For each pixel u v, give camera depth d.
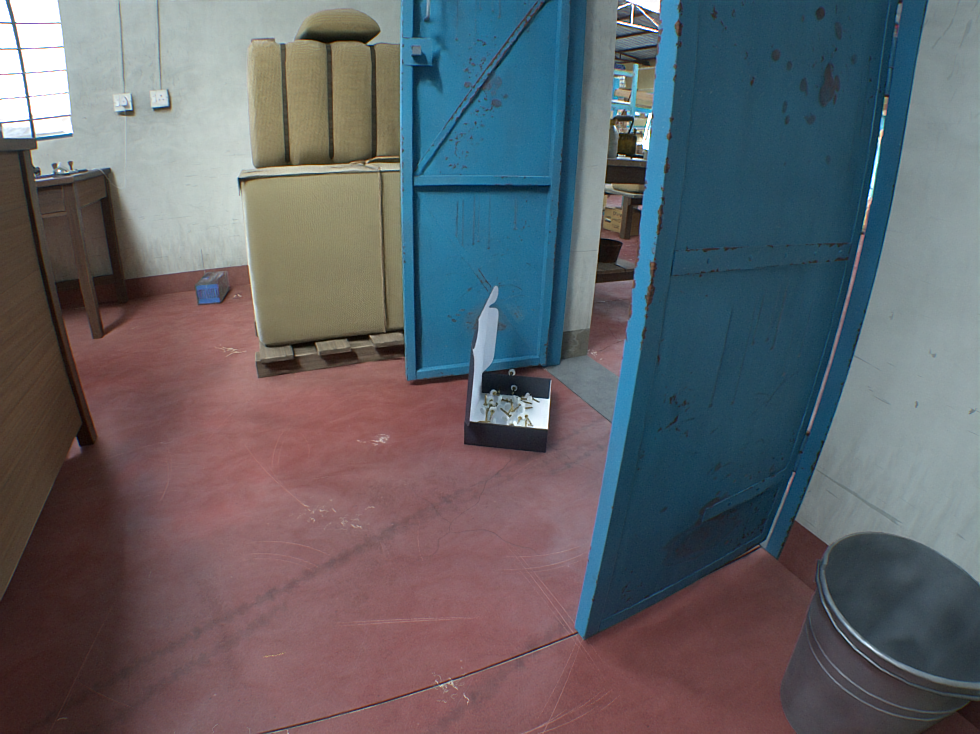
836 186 0.707
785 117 0.597
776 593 0.962
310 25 1.973
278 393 1.713
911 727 0.536
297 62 2.000
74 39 2.026
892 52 0.658
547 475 1.350
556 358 1.986
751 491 0.927
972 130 0.586
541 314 1.851
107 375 1.777
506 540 1.123
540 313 1.858
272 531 1.108
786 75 0.571
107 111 2.241
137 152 2.393
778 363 0.801
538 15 1.442
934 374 0.704
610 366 2.002
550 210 1.691
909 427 0.754
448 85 1.452
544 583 1.009
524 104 1.547
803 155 0.642
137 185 2.458
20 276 1.008
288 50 1.981
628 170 2.425
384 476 1.322
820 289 0.785
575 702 0.764
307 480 1.289
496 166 1.601
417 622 0.910
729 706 0.737
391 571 1.025
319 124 2.148
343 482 1.290
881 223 0.754
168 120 2.400
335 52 2.063
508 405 1.656
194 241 2.706
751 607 0.934
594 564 0.788
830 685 0.600
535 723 0.729
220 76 2.425
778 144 0.609
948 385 0.683
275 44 1.953
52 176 1.931
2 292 0.916
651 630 0.897
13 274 0.973
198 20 2.256
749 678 0.784
